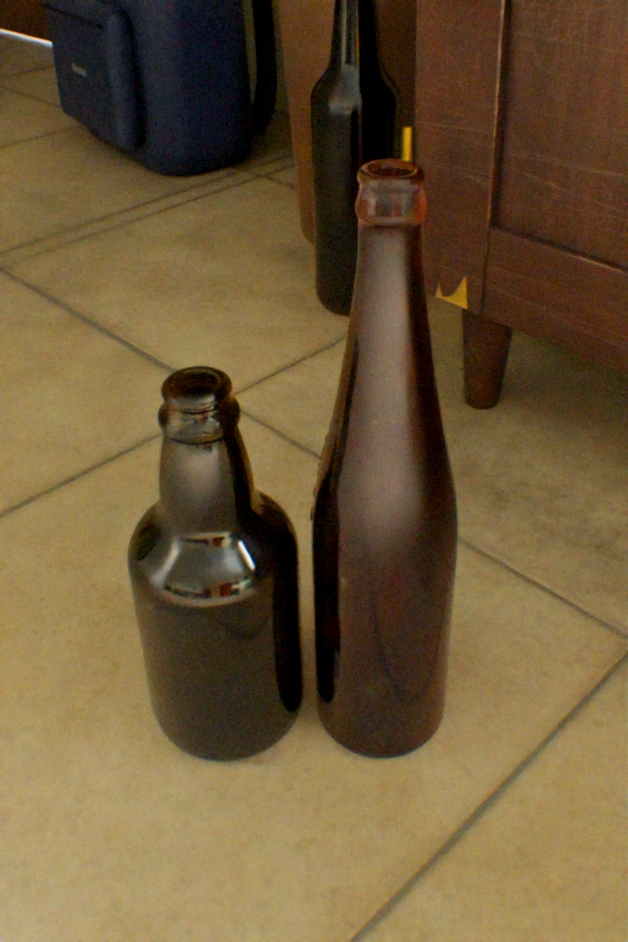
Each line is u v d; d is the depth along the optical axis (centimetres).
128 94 102.7
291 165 111.6
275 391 69.4
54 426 66.1
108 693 46.1
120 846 39.2
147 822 40.1
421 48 54.5
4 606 51.3
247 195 103.4
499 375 65.2
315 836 39.4
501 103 52.6
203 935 35.9
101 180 108.6
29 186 107.5
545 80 50.3
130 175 109.8
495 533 55.6
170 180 108.0
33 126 127.6
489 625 49.4
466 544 55.0
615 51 46.8
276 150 116.3
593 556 53.7
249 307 80.8
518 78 51.4
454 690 45.9
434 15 53.0
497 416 66.0
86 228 96.5
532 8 49.2
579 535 55.2
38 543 55.7
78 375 71.9
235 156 109.4
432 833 39.4
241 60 104.7
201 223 96.9
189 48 100.2
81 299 82.8
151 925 36.3
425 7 53.2
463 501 58.2
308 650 48.3
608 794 40.7
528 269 55.1
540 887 37.2
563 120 50.4
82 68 107.2
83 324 78.9
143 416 66.9
